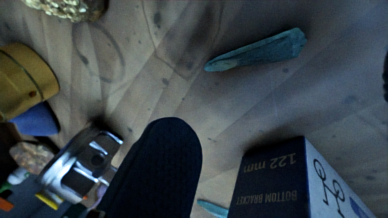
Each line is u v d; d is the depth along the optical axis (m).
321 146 0.130
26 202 1.139
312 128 0.124
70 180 0.201
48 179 0.184
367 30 0.083
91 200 0.683
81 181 0.207
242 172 0.152
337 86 0.102
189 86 0.148
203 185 0.239
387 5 0.076
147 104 0.186
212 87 0.139
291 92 0.115
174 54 0.135
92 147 0.217
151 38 0.135
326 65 0.098
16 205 1.037
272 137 0.143
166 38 0.130
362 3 0.079
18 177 0.572
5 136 0.550
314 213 0.092
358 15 0.081
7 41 0.229
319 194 0.104
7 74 0.190
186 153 0.090
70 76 0.216
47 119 0.298
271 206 0.109
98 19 0.146
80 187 0.204
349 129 0.114
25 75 0.202
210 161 0.199
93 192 0.576
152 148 0.074
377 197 0.135
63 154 0.185
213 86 0.138
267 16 0.096
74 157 0.194
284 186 0.112
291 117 0.126
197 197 0.269
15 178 0.568
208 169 0.211
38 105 0.281
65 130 0.337
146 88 0.171
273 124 0.135
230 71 0.124
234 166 0.186
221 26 0.109
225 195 0.230
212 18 0.109
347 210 0.118
